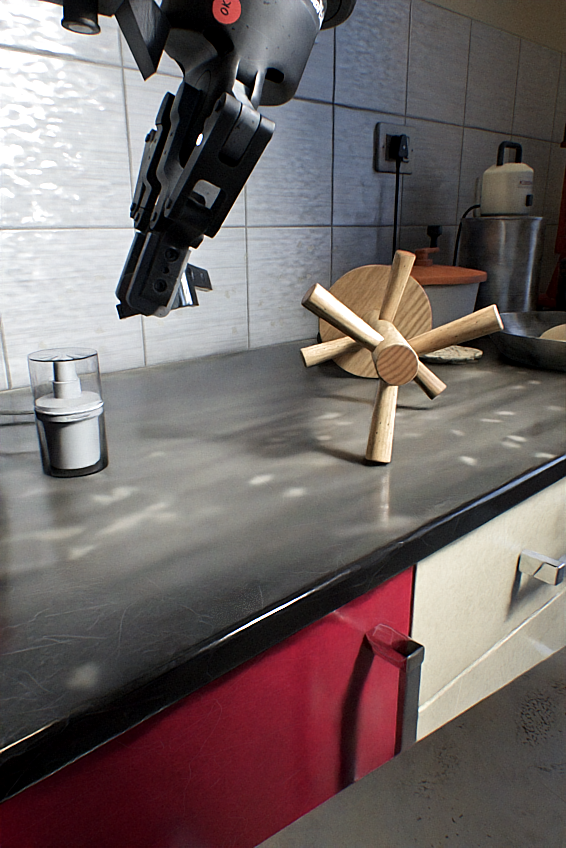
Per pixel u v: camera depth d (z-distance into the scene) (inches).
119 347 35.20
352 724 18.15
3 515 17.77
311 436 24.26
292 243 42.08
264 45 11.00
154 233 12.93
